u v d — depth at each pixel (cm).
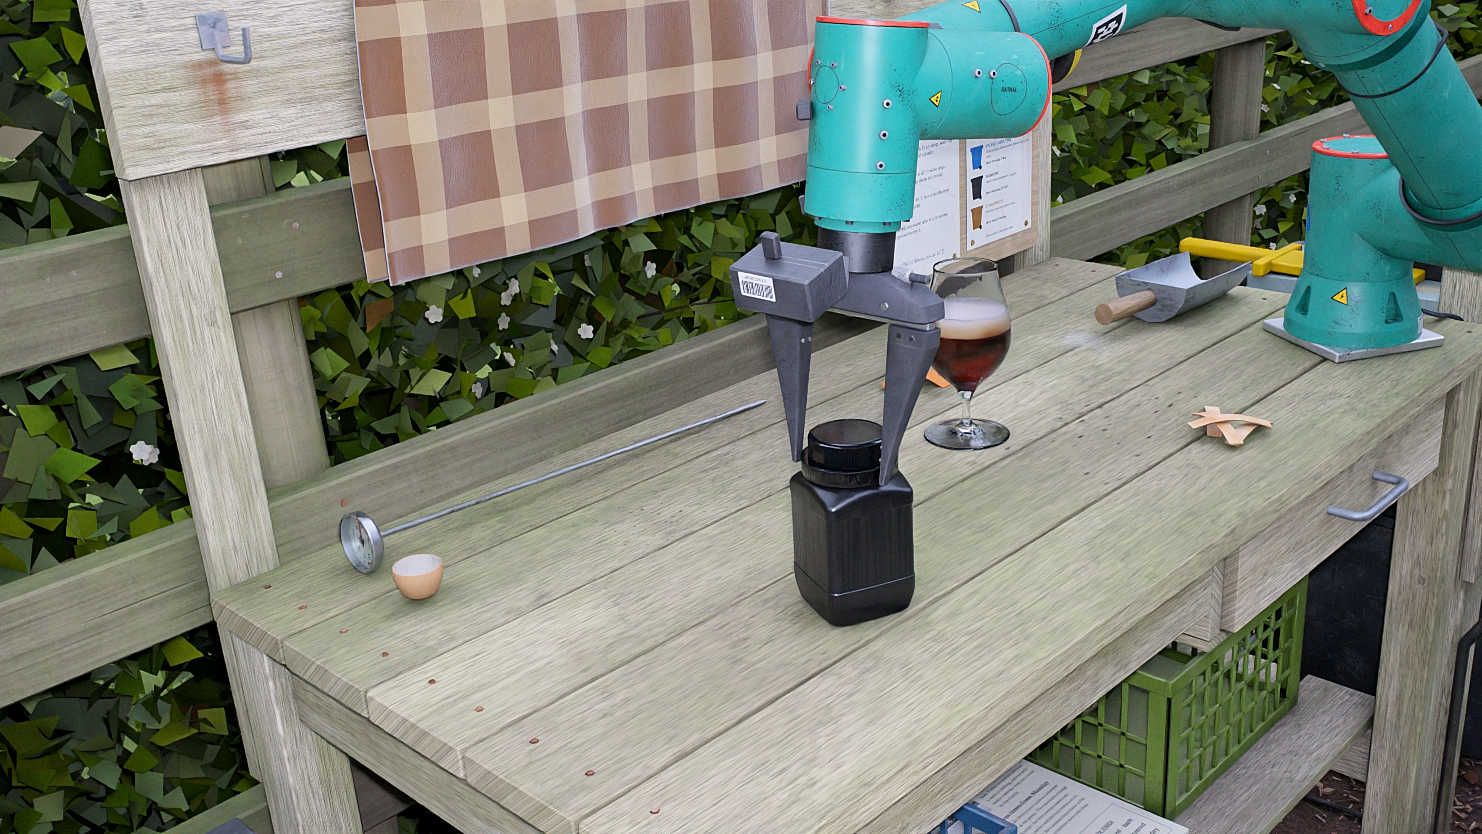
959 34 105.0
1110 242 231.2
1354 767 194.9
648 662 109.8
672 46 144.9
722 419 156.5
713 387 172.8
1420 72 130.1
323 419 188.2
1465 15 392.9
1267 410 149.4
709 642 112.0
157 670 171.9
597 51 138.4
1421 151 137.9
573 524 133.8
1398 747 187.3
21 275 113.7
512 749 100.0
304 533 137.0
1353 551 223.4
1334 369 159.4
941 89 102.0
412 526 129.7
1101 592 115.6
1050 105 200.9
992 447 144.7
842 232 103.4
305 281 131.4
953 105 103.2
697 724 101.5
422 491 145.7
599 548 128.7
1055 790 174.6
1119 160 295.3
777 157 158.2
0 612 118.2
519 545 130.3
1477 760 234.6
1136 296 174.7
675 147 148.7
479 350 194.2
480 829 108.4
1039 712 115.5
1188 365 163.4
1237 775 179.7
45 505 173.2
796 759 96.8
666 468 145.1
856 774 94.8
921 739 98.1
